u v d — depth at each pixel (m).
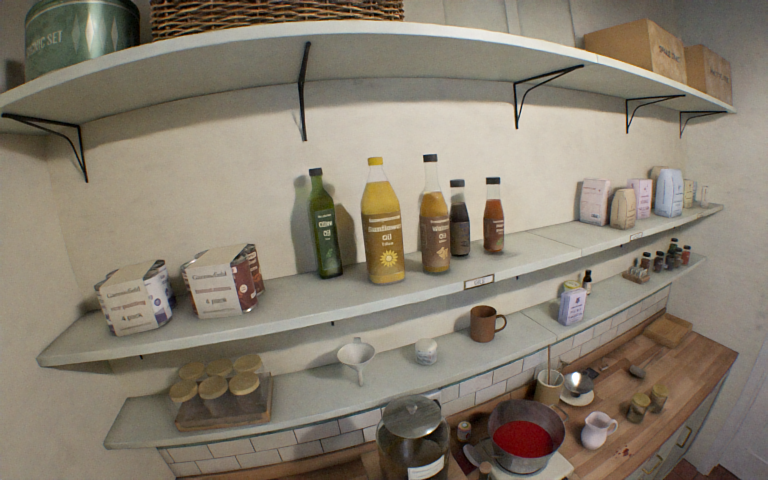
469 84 0.816
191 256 0.724
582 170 1.014
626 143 1.062
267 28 0.397
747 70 0.783
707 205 1.093
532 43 0.519
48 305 0.513
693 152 1.205
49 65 0.319
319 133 0.743
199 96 0.638
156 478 0.741
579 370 1.292
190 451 0.845
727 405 1.057
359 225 0.830
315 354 0.887
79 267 0.636
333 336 0.889
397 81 0.761
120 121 0.593
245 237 0.753
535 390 1.144
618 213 0.872
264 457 0.928
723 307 1.132
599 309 0.979
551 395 1.071
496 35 0.496
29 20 0.288
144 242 0.680
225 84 0.593
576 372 1.284
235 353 0.818
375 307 0.617
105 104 0.489
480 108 0.843
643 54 0.668
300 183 0.760
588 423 0.930
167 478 0.803
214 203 0.711
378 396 0.752
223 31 0.380
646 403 0.883
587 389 1.104
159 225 0.682
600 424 0.910
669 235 1.334
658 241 1.303
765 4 0.569
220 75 0.527
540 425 0.924
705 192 1.031
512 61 0.620
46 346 0.477
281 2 0.412
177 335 0.531
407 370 0.842
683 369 1.079
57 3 0.291
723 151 1.033
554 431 0.860
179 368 0.780
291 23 0.404
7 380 0.340
